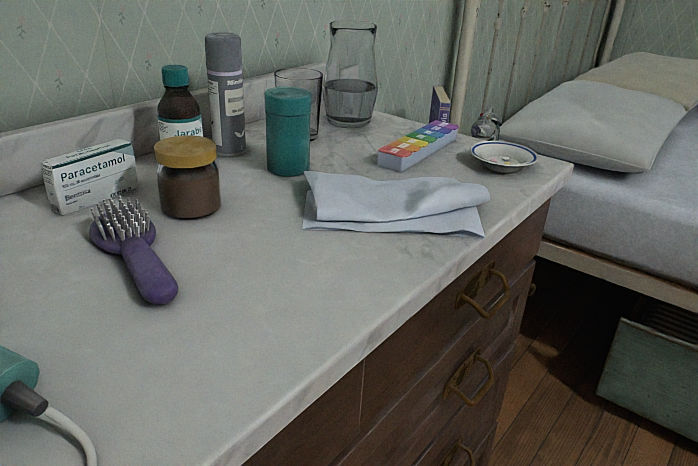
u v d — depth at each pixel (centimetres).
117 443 39.2
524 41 192.9
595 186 146.6
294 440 49.7
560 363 181.3
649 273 146.5
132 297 53.5
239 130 83.6
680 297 140.2
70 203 66.5
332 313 52.9
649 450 153.5
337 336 50.0
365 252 62.7
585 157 150.3
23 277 55.5
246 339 49.1
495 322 91.0
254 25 97.5
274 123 75.9
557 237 155.8
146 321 50.6
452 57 156.8
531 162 83.1
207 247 61.9
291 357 47.4
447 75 157.9
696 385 144.0
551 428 158.0
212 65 78.5
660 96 180.1
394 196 72.6
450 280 62.9
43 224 64.5
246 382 44.7
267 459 47.1
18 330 48.8
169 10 83.9
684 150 172.3
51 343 47.6
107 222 59.8
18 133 69.0
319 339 49.6
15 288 53.9
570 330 196.2
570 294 215.2
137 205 64.4
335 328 51.0
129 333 49.1
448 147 92.6
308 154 79.8
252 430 41.1
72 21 73.7
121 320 50.6
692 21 241.5
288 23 103.6
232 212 69.3
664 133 161.0
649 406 153.6
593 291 217.8
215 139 83.9
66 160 64.9
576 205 149.0
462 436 95.0
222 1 90.7
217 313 52.0
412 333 63.2
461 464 101.5
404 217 68.6
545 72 219.2
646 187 146.5
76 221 65.5
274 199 73.0
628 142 145.9
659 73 201.0
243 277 57.3
